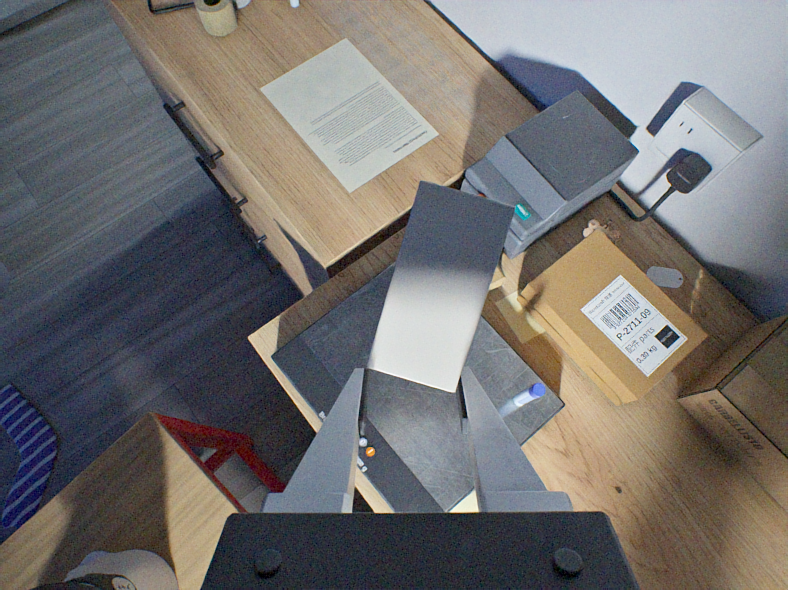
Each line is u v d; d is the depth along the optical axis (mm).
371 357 197
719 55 530
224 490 801
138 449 791
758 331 629
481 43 820
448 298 190
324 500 143
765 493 614
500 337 633
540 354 664
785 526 603
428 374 197
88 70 1780
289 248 930
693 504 609
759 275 657
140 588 665
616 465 622
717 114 551
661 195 708
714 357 665
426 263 188
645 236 718
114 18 972
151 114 1726
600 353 602
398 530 119
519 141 638
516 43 756
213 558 115
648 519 603
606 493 612
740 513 607
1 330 1487
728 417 580
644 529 600
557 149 635
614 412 642
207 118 772
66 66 1784
